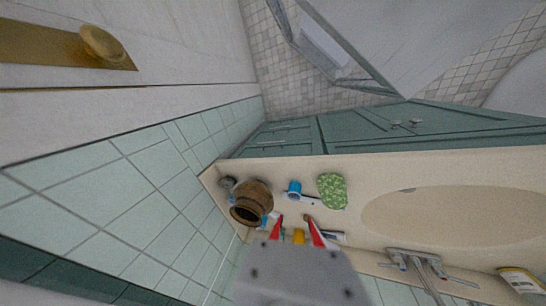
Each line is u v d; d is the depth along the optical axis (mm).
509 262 369
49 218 189
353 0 192
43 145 183
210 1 570
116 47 232
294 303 82
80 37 206
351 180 365
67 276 198
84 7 235
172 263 352
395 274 465
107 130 242
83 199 219
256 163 438
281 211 565
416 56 205
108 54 225
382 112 645
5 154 160
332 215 479
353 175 354
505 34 599
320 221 523
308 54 739
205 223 465
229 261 589
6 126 161
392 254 473
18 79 178
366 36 209
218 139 552
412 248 455
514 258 357
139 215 289
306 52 736
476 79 701
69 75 217
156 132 329
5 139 160
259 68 978
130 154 280
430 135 381
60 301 199
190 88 420
